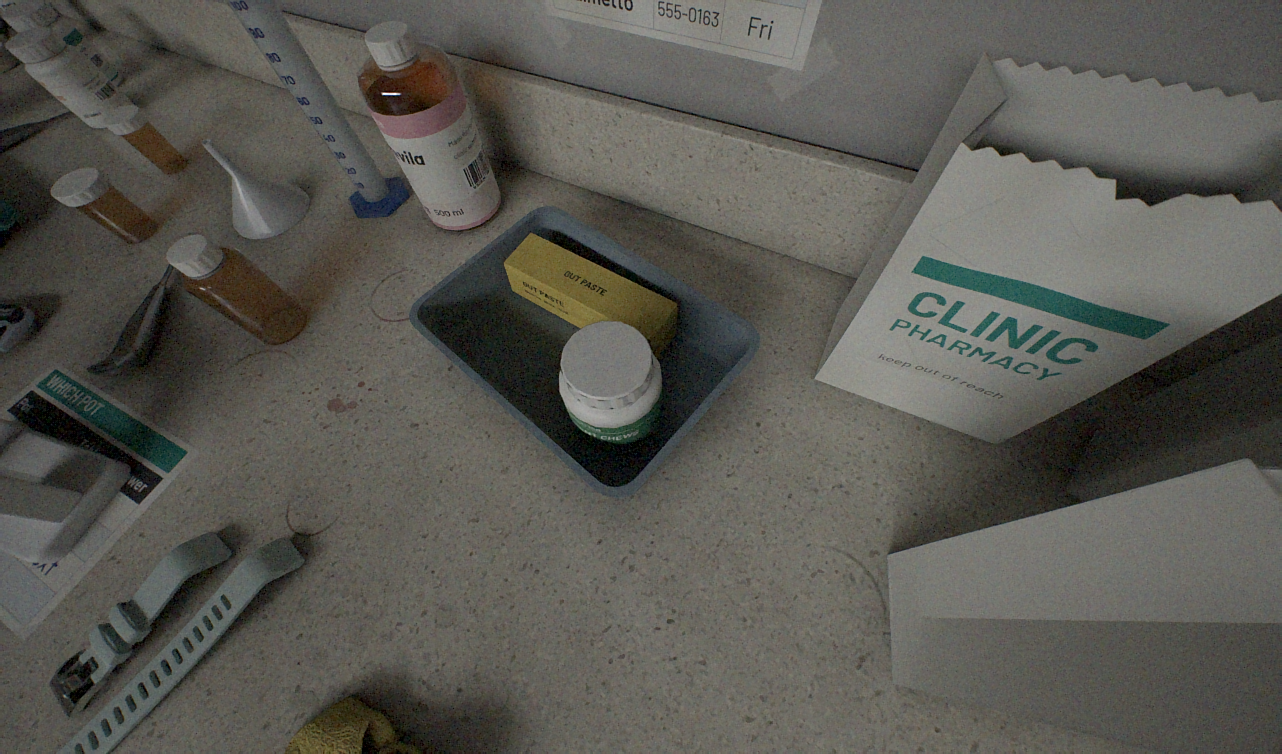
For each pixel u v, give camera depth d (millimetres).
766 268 410
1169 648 132
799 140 347
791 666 266
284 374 398
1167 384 328
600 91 403
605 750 254
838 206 348
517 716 265
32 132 626
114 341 433
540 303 399
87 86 587
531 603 293
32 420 396
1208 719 116
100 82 598
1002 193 188
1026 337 237
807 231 380
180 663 289
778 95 327
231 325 430
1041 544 176
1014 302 225
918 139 306
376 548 319
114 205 468
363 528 326
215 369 407
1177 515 131
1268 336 273
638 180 431
